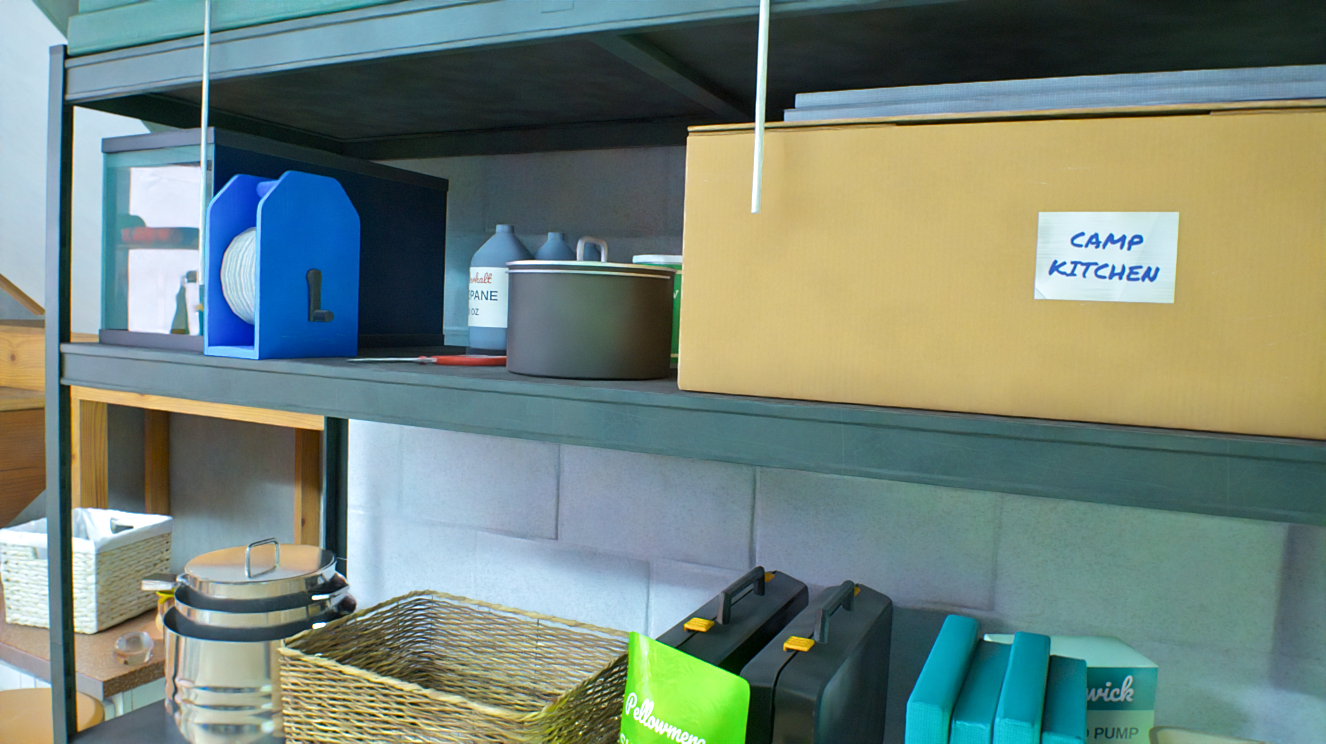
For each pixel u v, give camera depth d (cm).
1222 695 128.6
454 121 162.8
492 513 182.9
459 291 184.4
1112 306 74.8
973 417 77.9
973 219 79.3
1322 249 68.1
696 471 163.4
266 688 132.9
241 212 122.1
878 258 83.0
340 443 189.6
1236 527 127.3
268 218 114.2
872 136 82.8
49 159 131.9
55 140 131.1
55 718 136.9
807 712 105.2
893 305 82.6
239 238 120.3
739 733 94.4
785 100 137.6
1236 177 70.5
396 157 179.7
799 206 86.0
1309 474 67.0
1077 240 75.7
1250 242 70.2
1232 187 70.6
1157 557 131.9
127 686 169.7
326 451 186.8
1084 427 73.8
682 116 150.3
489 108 151.1
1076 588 136.8
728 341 89.6
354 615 135.1
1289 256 69.1
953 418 78.0
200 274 116.3
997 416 79.3
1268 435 70.4
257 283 113.7
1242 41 98.0
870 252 83.3
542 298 102.0
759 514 158.5
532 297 102.8
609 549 171.9
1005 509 140.9
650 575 168.5
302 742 125.7
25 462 249.5
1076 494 74.0
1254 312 70.3
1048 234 76.6
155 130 158.3
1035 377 77.6
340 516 190.3
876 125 83.2
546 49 115.1
